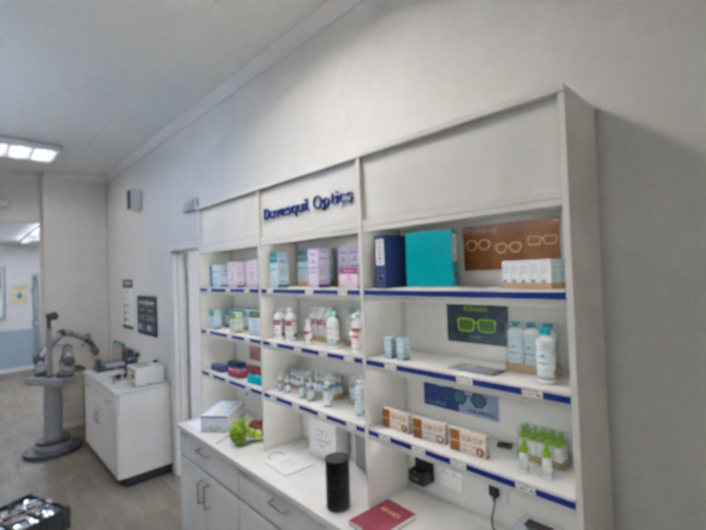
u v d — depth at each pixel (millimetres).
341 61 2141
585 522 1094
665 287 1164
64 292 5259
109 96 3135
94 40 2399
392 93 1891
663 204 1165
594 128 1278
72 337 5298
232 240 2522
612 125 1254
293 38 2401
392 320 1790
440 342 1701
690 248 1123
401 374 1539
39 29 2277
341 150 2149
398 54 1863
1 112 3359
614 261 1254
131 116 3533
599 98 1279
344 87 2127
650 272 1189
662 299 1169
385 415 1664
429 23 1738
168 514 3235
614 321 1256
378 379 1716
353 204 1739
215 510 2324
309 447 2255
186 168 3631
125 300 5036
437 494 1719
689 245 1124
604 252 1273
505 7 1496
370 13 1987
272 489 1867
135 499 3473
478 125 1316
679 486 1145
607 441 1246
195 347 3967
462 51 1625
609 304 1265
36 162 4783
